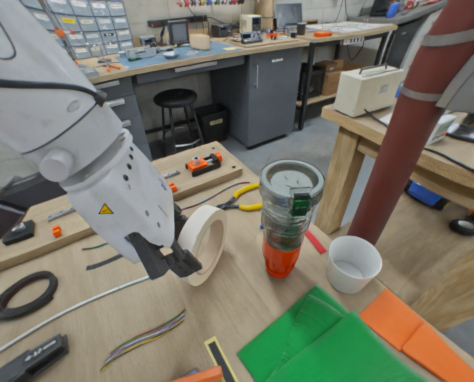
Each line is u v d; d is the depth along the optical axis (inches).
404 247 43.97
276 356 11.74
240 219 18.87
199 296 14.38
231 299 14.20
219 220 14.46
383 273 40.24
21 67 5.83
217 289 14.68
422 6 114.18
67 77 6.55
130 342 12.49
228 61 69.22
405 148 20.95
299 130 104.12
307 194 9.60
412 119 19.46
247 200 20.47
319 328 12.56
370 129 29.79
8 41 5.73
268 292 14.46
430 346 11.93
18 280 14.91
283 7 91.76
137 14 74.03
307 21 103.93
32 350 11.79
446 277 30.05
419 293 37.39
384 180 23.61
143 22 76.08
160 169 22.87
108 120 7.68
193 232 12.46
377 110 33.79
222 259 16.22
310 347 11.78
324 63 104.90
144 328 13.04
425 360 11.55
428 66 17.41
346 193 41.35
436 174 27.13
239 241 17.30
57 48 6.57
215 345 12.24
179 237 12.53
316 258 16.13
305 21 103.31
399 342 12.07
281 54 77.12
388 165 22.67
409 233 46.36
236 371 11.46
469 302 29.51
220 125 93.64
